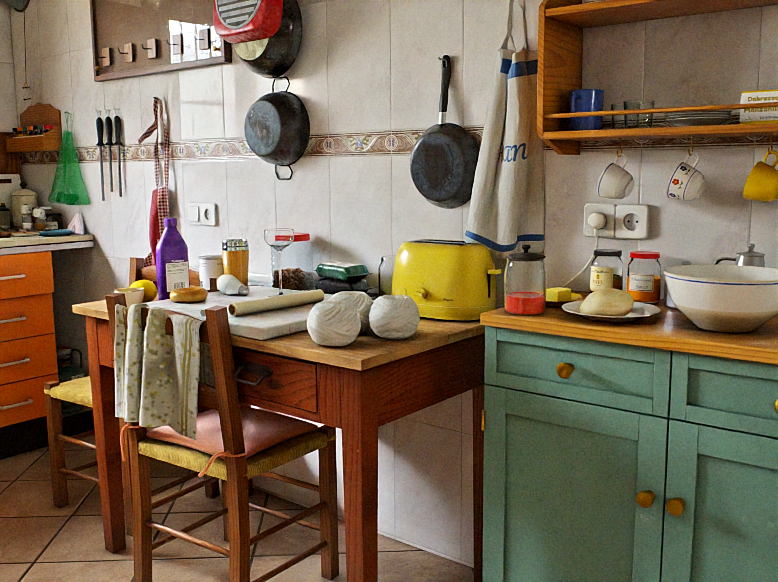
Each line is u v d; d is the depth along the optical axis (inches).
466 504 90.59
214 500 110.54
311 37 96.74
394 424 96.02
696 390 56.68
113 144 124.20
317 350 67.06
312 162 99.24
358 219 95.58
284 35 94.08
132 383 77.38
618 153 74.11
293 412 71.08
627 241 74.63
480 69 82.35
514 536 68.23
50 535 99.97
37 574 90.16
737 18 66.08
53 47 134.50
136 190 124.09
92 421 138.92
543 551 66.55
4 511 107.17
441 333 73.60
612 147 74.41
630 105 72.81
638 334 57.87
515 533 68.13
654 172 72.19
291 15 93.85
